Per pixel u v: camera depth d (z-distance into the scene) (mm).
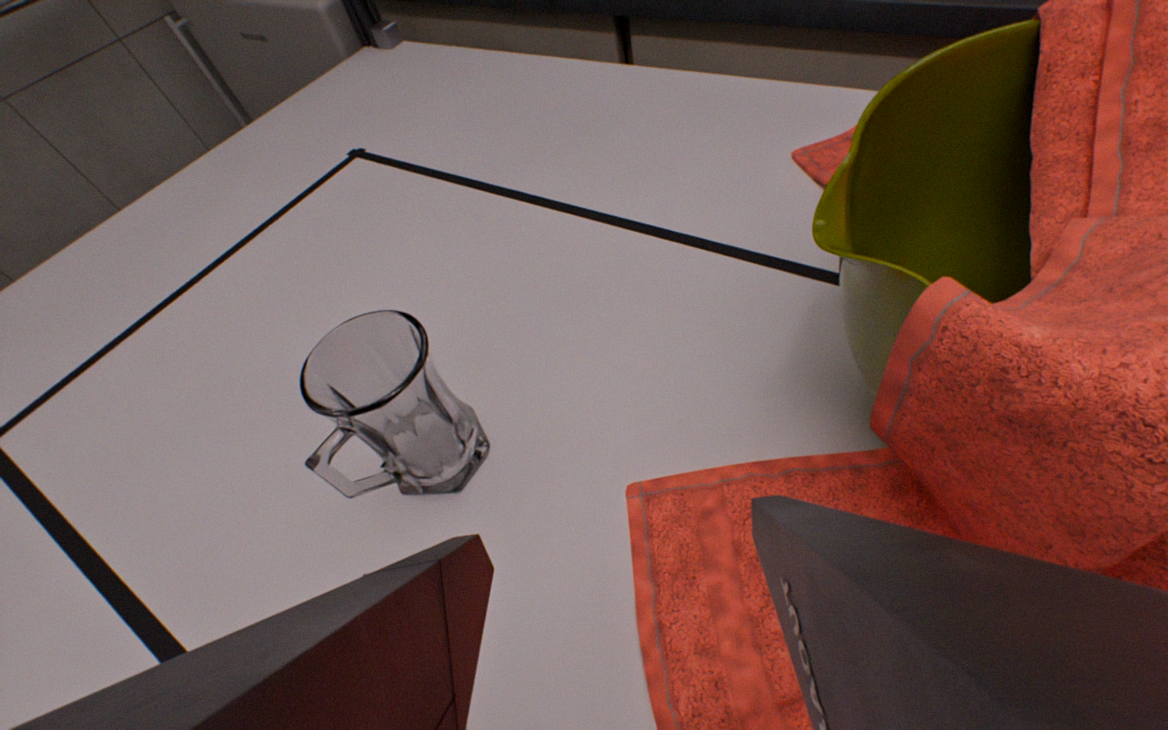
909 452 219
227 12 1078
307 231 532
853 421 316
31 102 1081
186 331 471
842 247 214
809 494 290
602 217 467
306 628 59
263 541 335
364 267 482
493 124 596
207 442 391
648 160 506
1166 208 228
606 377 365
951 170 310
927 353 175
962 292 168
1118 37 243
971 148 304
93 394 443
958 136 298
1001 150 306
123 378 448
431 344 411
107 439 410
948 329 166
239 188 608
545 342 393
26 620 330
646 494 306
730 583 271
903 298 191
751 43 629
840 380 333
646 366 365
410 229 505
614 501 311
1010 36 263
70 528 365
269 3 988
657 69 607
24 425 435
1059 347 147
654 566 282
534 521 312
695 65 685
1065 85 258
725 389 343
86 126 1160
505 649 274
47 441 419
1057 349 147
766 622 255
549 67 656
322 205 556
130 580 334
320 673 53
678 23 657
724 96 550
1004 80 280
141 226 594
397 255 485
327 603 68
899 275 186
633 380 359
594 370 370
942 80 270
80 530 363
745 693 233
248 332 456
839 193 223
